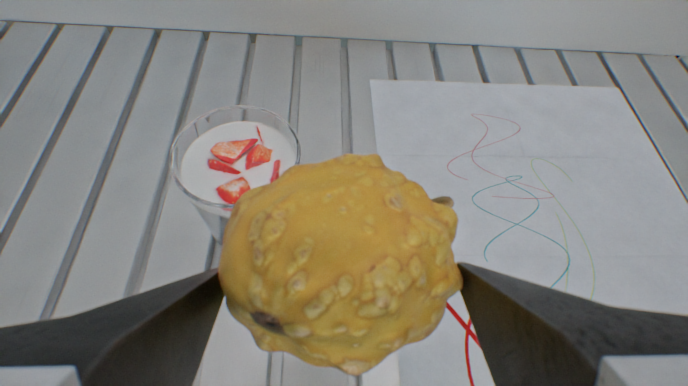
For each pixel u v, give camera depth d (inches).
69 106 14.03
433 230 3.53
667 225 12.92
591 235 12.48
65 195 11.84
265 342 3.67
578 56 17.68
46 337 2.34
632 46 17.76
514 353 2.90
